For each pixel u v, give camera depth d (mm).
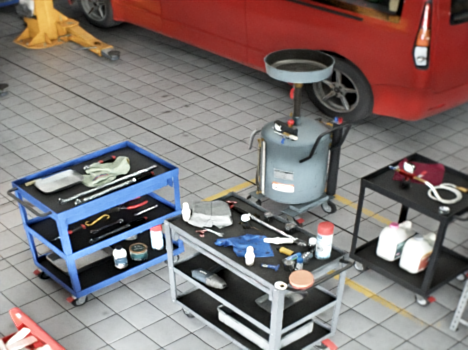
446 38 5186
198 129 6204
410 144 5877
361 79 5769
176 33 7222
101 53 7531
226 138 6058
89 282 4404
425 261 4318
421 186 4053
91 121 6401
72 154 5936
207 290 3853
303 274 3276
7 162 5873
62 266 4540
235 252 3578
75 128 6308
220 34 6718
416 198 3956
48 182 4147
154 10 7295
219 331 4001
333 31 5650
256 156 5801
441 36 5145
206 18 6741
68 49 7826
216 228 3766
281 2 5888
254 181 5500
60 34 8002
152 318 4306
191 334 4181
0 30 8443
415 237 4207
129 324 4269
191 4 6782
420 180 3948
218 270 3971
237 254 3568
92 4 8203
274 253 3576
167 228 3820
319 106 6285
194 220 3772
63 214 3853
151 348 4098
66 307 4411
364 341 4067
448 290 4389
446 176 4129
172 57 7520
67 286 4320
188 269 4031
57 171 4261
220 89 6839
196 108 6530
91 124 6354
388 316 4228
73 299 4334
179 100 6676
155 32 8144
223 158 5794
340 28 5582
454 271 4342
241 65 7289
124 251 4434
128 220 4376
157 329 4226
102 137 6152
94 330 4236
